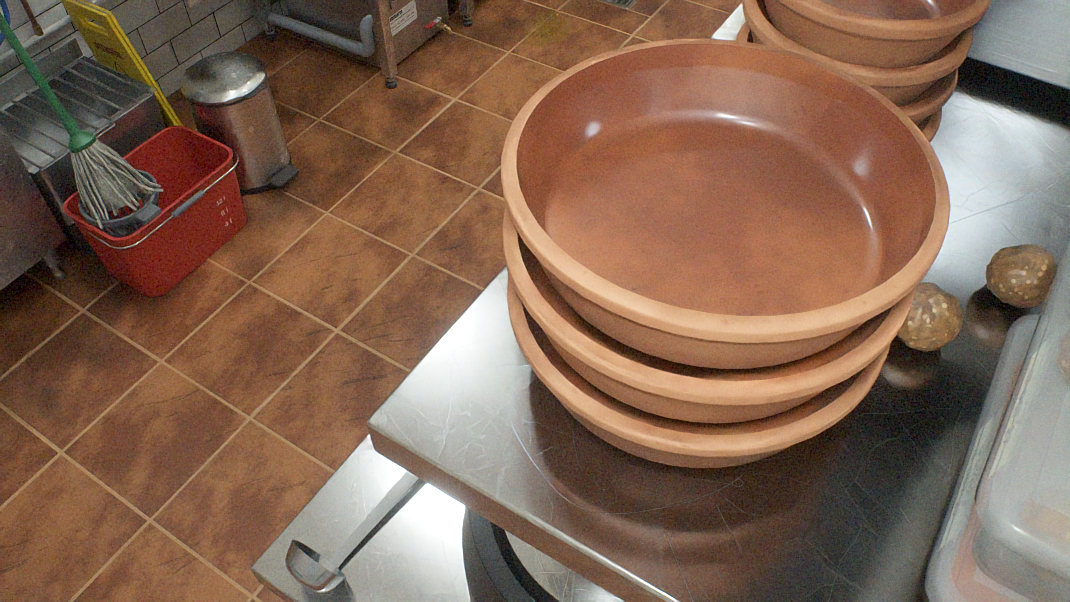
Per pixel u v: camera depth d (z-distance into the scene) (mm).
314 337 2336
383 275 2477
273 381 2244
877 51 479
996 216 549
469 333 496
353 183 2733
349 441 2123
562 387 413
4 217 2186
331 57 3189
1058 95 631
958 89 636
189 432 2148
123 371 2274
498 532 847
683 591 396
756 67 453
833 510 420
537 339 462
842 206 426
